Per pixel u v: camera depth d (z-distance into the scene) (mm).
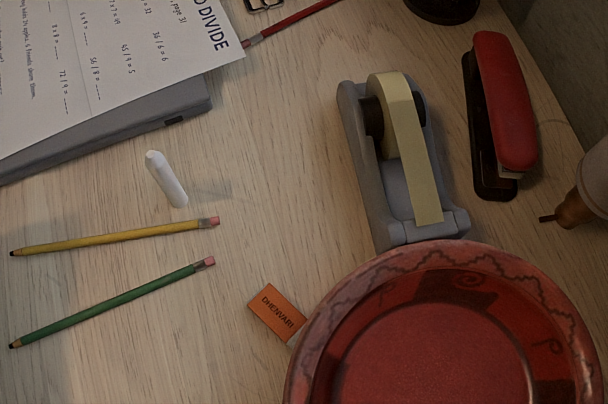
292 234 356
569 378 276
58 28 402
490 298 314
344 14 436
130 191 367
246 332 329
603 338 325
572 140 390
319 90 403
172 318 331
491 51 362
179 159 378
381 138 346
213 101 398
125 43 393
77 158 378
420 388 307
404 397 304
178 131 387
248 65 412
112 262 346
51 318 328
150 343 324
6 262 343
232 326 330
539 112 399
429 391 306
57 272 342
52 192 366
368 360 313
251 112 394
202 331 328
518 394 302
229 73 409
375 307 313
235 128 388
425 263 294
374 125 334
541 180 374
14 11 414
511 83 342
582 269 346
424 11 426
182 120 382
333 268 346
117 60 386
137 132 376
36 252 342
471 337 319
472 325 321
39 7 414
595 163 280
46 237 352
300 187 370
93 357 319
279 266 347
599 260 349
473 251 293
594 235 357
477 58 372
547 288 286
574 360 273
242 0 442
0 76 383
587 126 418
